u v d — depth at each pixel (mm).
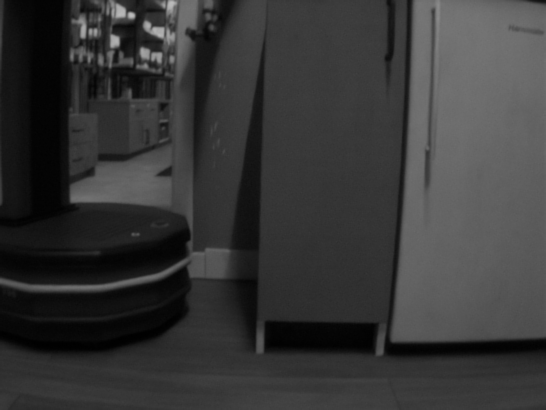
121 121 4975
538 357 1238
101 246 1184
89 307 1180
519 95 1141
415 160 1166
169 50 6227
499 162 1167
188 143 1723
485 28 1115
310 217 1191
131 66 4773
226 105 1718
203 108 1719
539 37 1117
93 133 3898
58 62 1424
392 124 1157
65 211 1510
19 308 1167
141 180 3914
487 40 1120
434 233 1194
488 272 1211
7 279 1164
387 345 1329
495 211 1186
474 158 1165
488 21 1112
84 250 1154
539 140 1158
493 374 1162
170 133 7077
